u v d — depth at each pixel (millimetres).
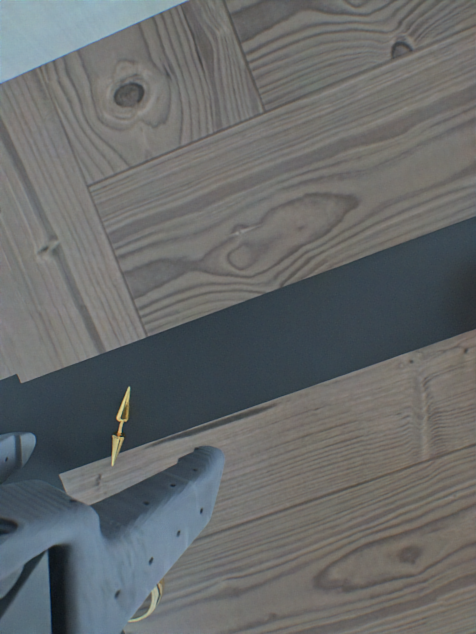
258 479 155
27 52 140
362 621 158
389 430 152
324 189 146
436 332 148
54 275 153
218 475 121
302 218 148
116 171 149
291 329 150
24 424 158
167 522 92
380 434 152
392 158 145
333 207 147
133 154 149
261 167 147
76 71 148
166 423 155
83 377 155
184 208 149
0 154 151
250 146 147
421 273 147
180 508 97
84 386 156
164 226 150
